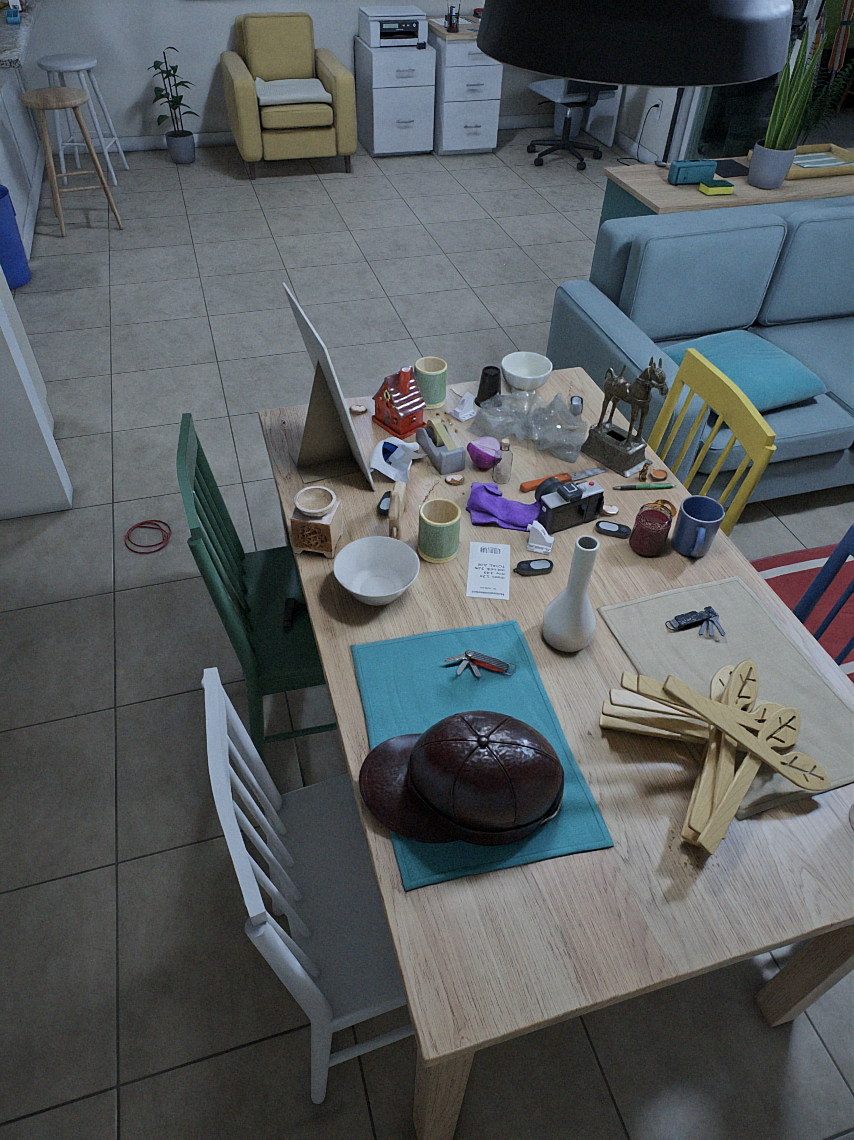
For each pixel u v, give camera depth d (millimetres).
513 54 785
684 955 968
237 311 3808
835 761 1173
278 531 2644
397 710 1220
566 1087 1501
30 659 2221
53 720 2074
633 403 1597
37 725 2062
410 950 964
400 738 1164
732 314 2753
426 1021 908
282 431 1772
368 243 4458
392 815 1072
